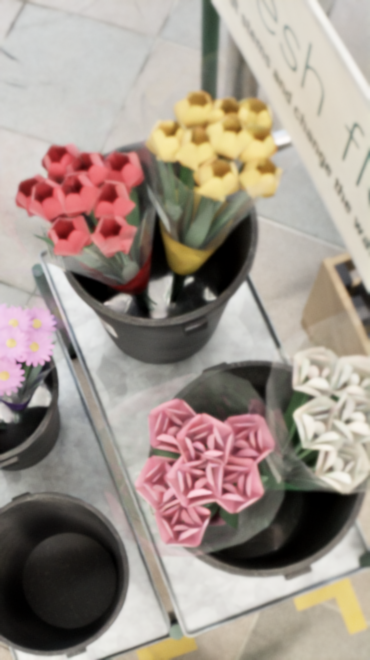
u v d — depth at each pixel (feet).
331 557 3.662
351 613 4.993
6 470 4.975
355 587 5.017
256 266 5.492
